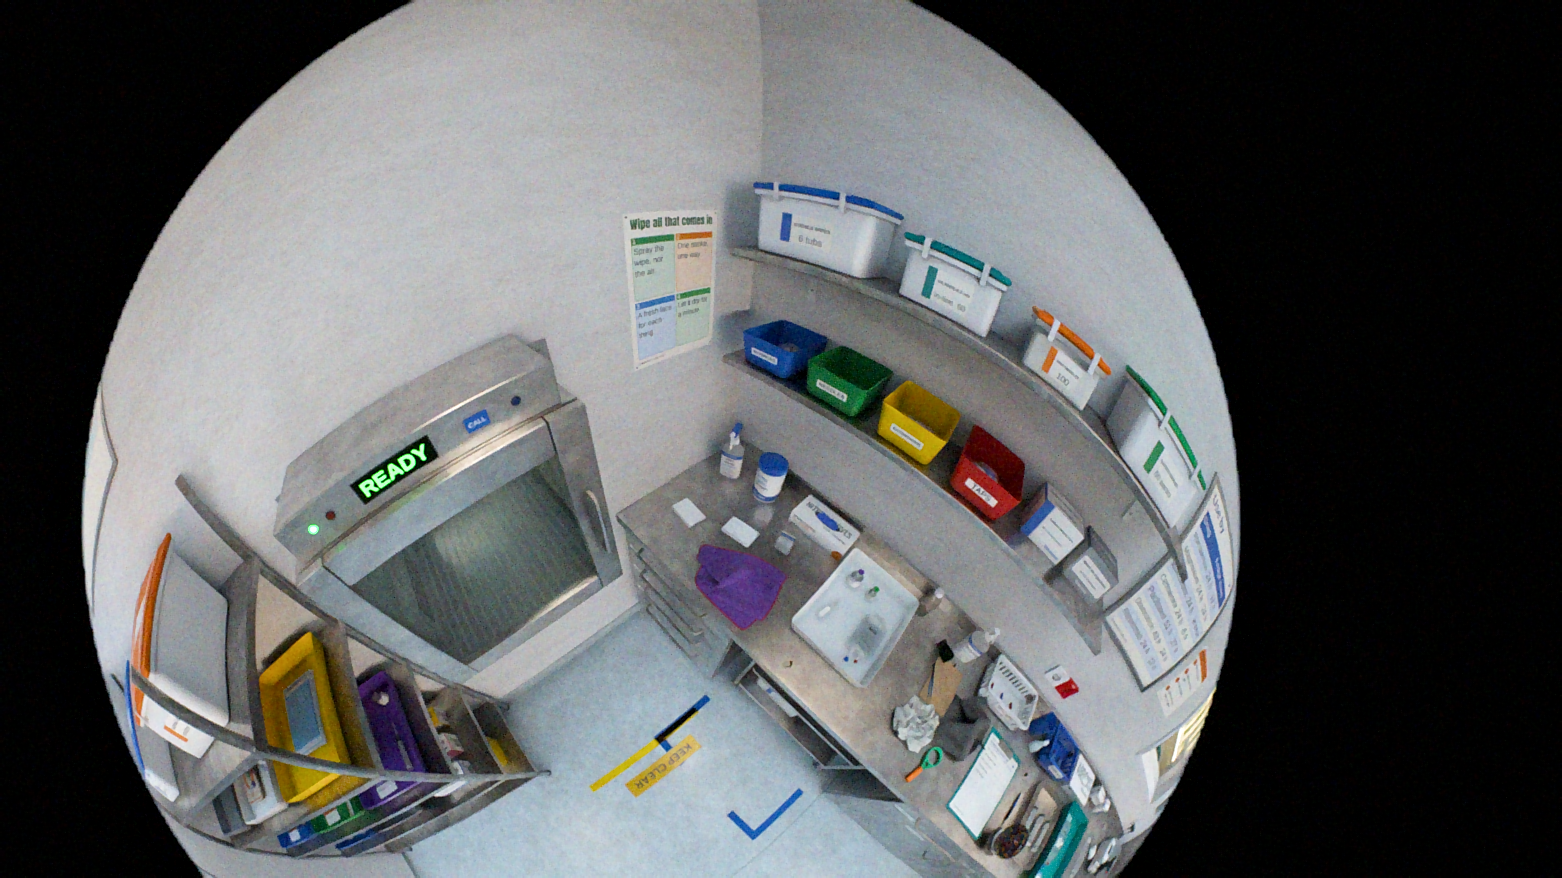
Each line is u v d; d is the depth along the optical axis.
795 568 1.086
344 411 0.456
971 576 0.812
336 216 0.228
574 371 0.773
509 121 0.283
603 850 1.164
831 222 0.477
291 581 0.512
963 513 0.574
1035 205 0.178
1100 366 0.203
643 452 1.138
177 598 0.159
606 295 0.686
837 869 1.000
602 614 1.696
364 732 0.488
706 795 1.338
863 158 0.415
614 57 0.235
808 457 1.178
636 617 1.940
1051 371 0.306
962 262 0.337
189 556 0.247
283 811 0.282
